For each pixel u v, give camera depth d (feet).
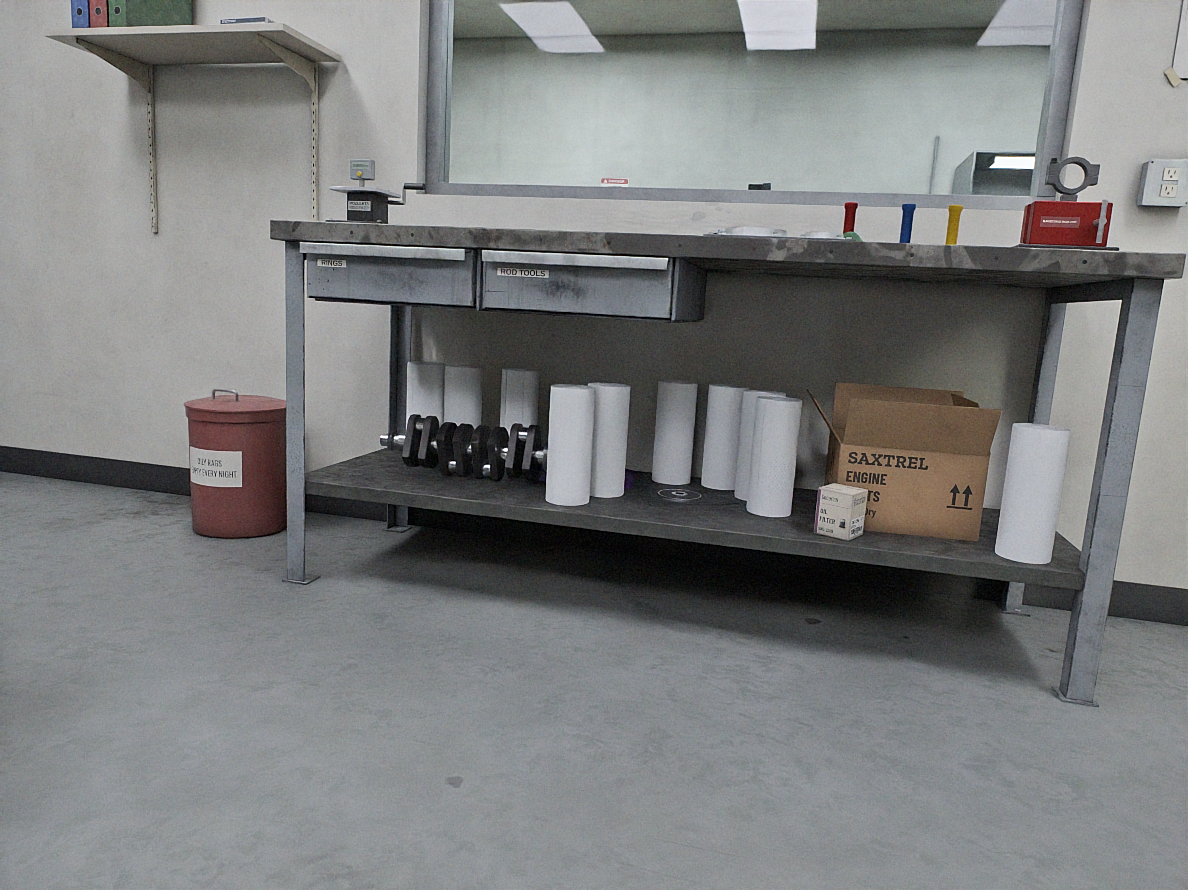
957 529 5.974
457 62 23.482
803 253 5.306
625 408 6.593
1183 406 6.757
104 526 7.999
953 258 5.093
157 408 9.254
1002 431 7.124
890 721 5.013
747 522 6.123
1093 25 6.519
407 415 7.736
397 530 8.387
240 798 3.891
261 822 3.726
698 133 22.147
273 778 4.065
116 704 4.681
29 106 9.079
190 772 4.074
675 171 22.442
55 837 3.548
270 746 4.346
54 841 3.522
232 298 8.807
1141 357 5.029
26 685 4.836
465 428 6.986
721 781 4.266
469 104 23.577
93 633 5.592
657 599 6.882
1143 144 6.555
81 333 9.358
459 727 4.649
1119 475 5.155
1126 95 6.534
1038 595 7.238
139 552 7.300
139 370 9.238
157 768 4.091
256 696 4.865
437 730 4.603
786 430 6.216
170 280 8.964
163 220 8.874
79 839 3.544
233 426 7.640
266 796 3.918
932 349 7.165
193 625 5.818
